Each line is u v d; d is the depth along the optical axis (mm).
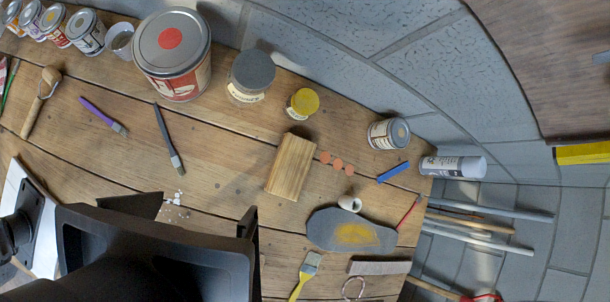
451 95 320
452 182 962
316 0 224
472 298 612
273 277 394
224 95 371
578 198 363
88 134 274
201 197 352
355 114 471
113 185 292
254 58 290
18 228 154
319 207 434
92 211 70
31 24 156
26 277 554
